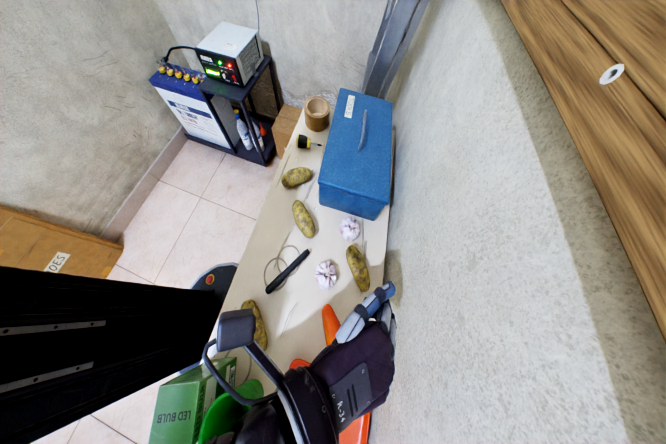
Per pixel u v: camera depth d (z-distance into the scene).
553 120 0.124
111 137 0.972
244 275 0.381
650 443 0.062
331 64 1.018
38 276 0.284
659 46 0.071
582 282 0.092
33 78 0.674
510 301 0.129
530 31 0.141
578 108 0.098
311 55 1.013
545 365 0.100
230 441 0.088
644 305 0.071
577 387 0.085
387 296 0.172
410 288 0.290
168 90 1.033
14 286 0.257
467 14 0.284
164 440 0.193
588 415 0.079
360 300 0.380
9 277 0.253
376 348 0.135
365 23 0.818
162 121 1.236
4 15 0.582
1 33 0.584
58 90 0.746
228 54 0.809
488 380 0.132
